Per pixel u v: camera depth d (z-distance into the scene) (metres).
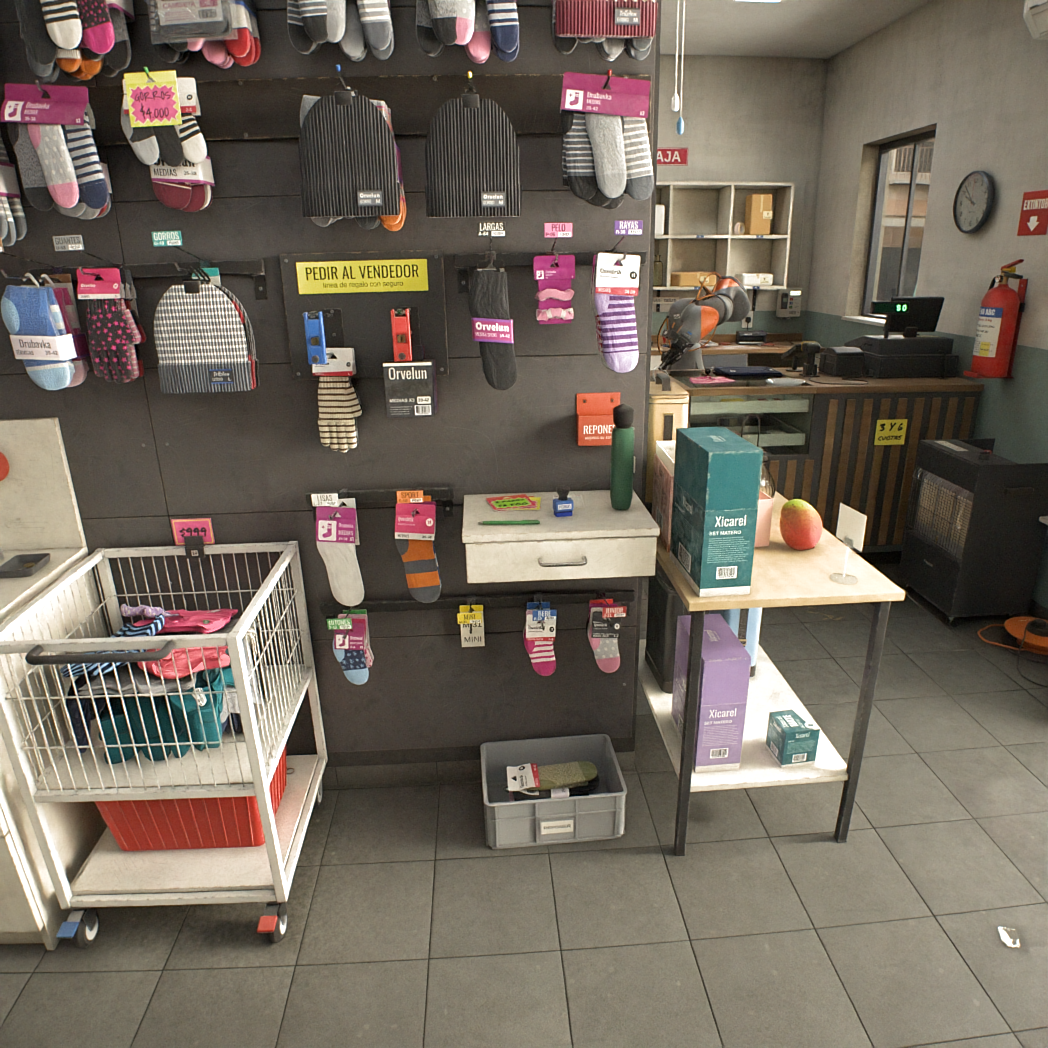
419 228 1.673
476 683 2.090
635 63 1.585
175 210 1.623
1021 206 3.059
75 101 1.413
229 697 1.611
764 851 1.904
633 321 1.635
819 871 1.833
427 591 1.824
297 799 1.909
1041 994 1.479
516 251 1.705
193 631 1.763
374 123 1.462
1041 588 3.058
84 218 1.538
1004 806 2.026
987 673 2.693
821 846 1.914
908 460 3.450
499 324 1.616
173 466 1.821
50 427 1.750
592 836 1.956
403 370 1.639
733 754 1.872
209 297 1.561
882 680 2.670
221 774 1.562
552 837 1.944
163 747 1.483
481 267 1.671
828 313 4.911
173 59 1.444
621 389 1.832
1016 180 3.077
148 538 1.881
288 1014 1.491
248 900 1.625
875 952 1.602
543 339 1.778
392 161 1.489
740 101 4.751
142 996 1.523
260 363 1.754
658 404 2.050
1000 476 2.790
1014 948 1.590
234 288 1.689
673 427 2.072
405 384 1.650
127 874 1.661
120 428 1.780
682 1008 1.494
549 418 1.845
